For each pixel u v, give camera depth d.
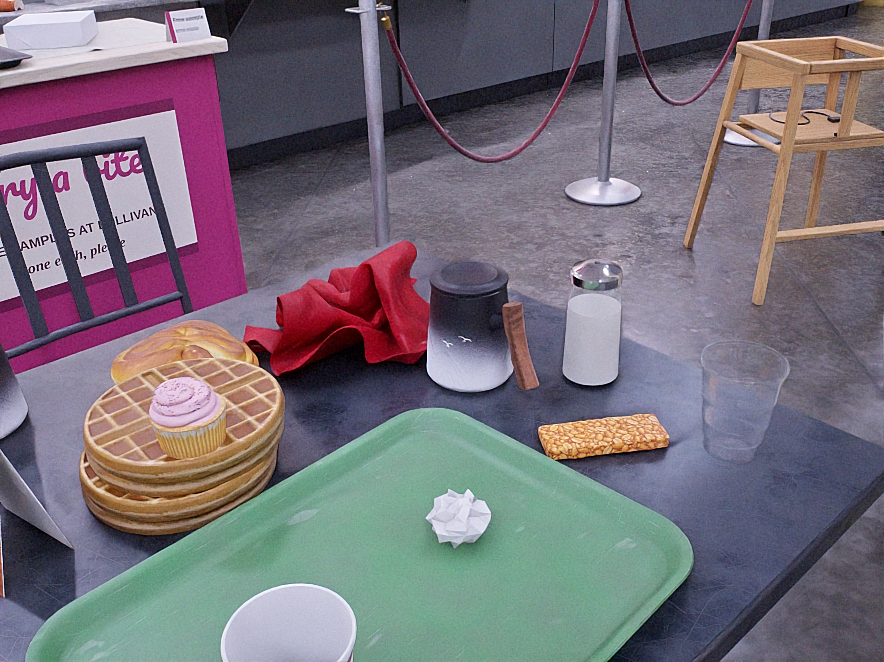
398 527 0.710
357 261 1.216
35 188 1.860
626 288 2.801
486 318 0.864
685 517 0.717
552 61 5.298
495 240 3.196
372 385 0.917
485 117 4.825
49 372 0.958
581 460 0.790
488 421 0.851
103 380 0.940
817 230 2.627
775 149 2.542
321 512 0.729
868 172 3.806
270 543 0.696
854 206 3.428
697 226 3.040
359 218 3.439
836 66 2.412
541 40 5.168
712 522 0.710
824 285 2.785
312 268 3.008
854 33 7.033
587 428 0.811
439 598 0.638
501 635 0.606
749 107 4.247
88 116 1.884
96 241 1.995
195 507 0.699
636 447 0.795
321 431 0.843
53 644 0.593
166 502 0.693
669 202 3.517
